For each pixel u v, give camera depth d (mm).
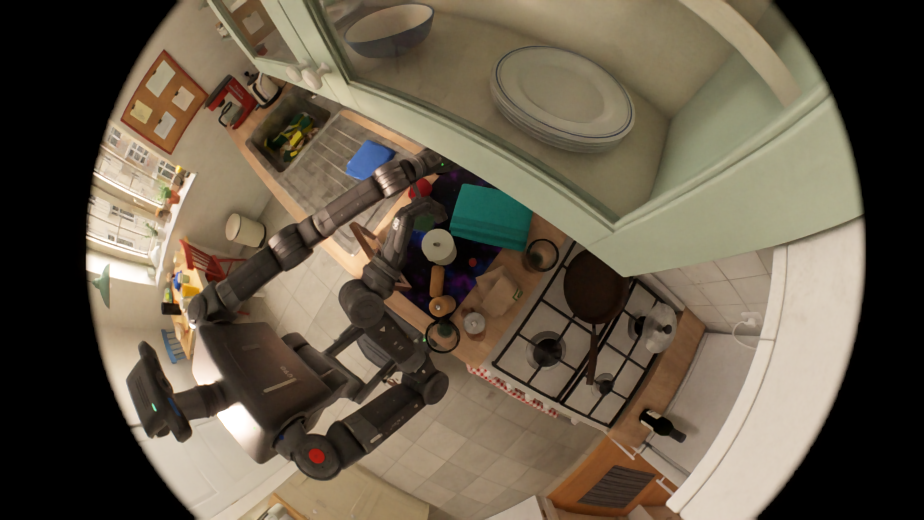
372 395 1443
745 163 54
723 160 66
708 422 387
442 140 233
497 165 215
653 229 143
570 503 1203
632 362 673
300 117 1001
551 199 209
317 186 786
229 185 1226
